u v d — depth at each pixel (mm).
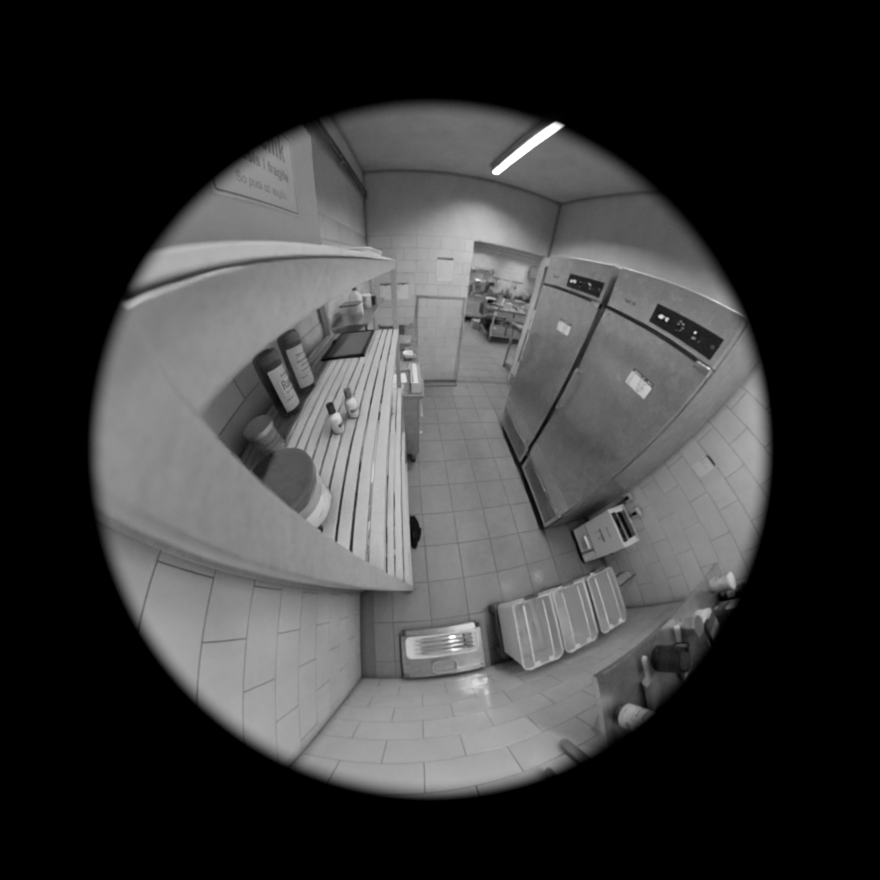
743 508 351
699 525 620
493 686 691
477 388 3162
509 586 1374
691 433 666
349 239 1089
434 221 1488
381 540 311
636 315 601
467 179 1109
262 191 73
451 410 2752
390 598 1302
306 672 441
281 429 465
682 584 638
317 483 279
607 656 572
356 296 1082
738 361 262
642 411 681
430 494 1918
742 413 369
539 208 1289
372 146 606
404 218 1438
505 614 1022
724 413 480
